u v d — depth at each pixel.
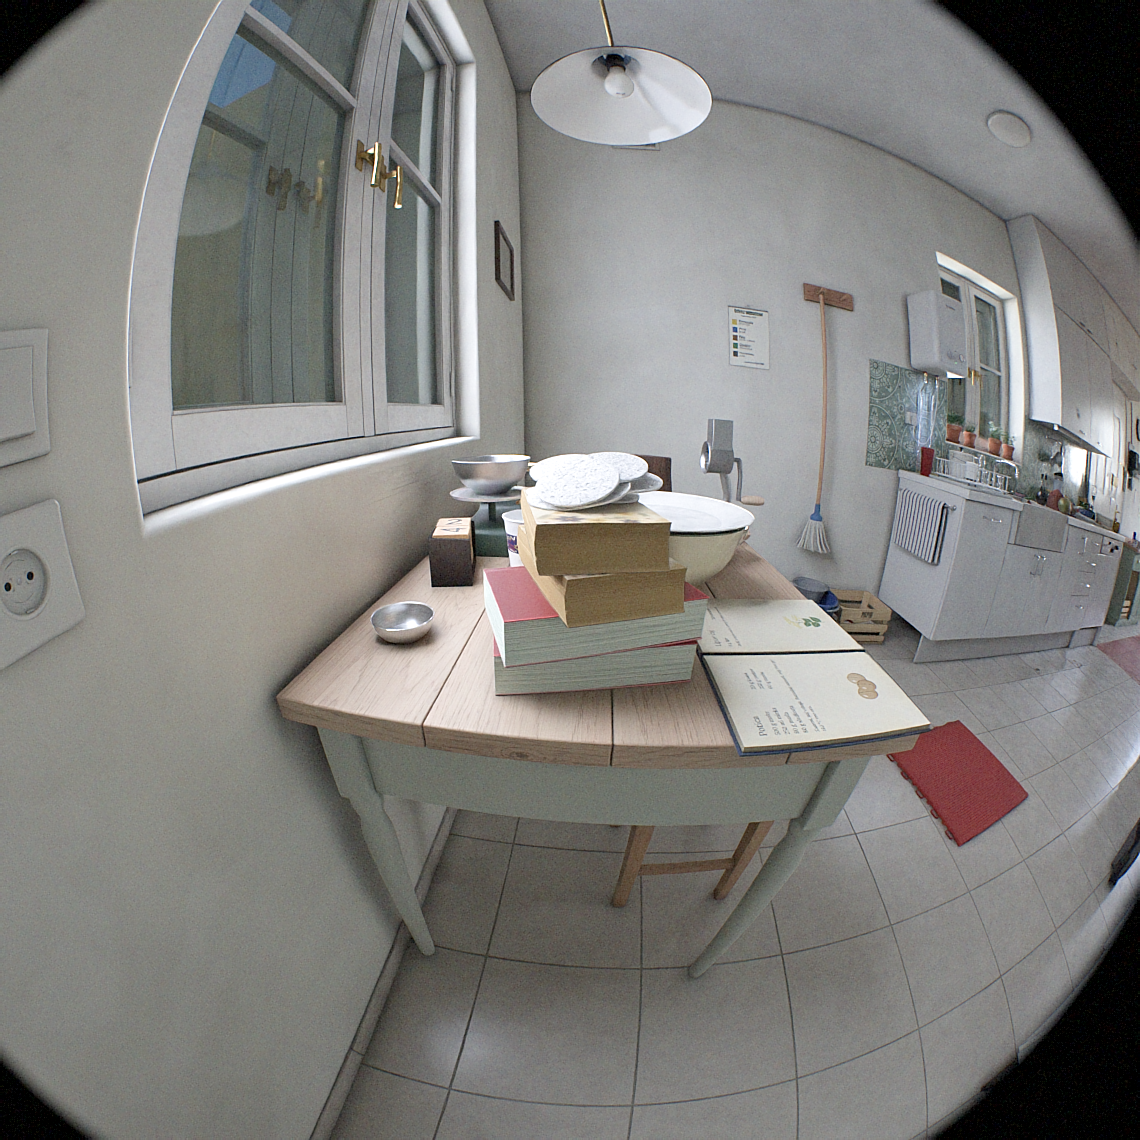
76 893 0.132
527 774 0.422
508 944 0.709
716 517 0.624
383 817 0.511
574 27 0.814
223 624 0.339
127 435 0.222
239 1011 0.234
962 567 1.270
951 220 1.015
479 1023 0.524
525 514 0.419
